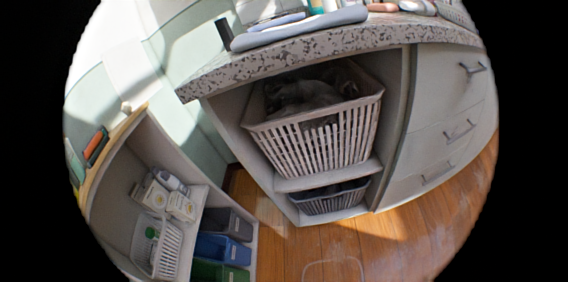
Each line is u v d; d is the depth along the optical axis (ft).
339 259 1.856
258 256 2.266
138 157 1.660
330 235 2.262
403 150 1.042
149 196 1.368
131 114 1.025
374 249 1.754
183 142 2.759
